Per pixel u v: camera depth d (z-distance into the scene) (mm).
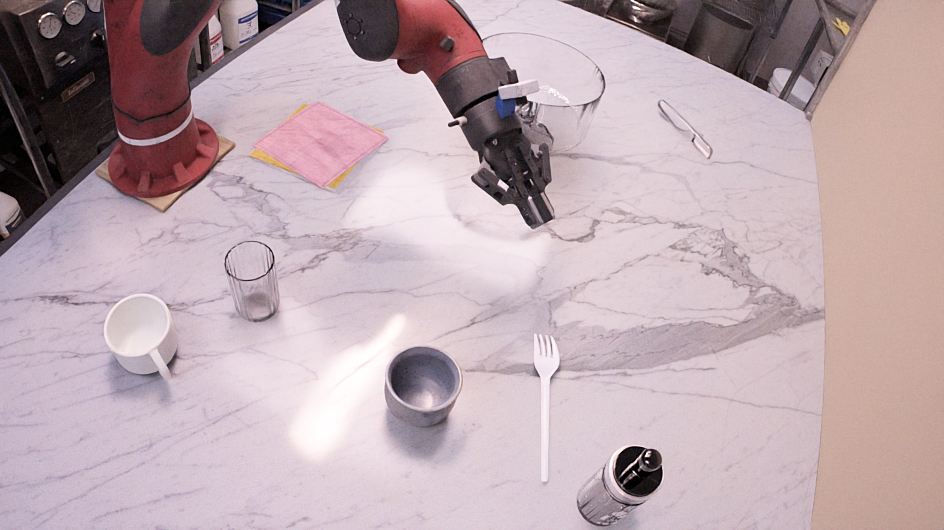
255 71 1114
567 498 680
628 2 2581
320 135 1009
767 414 805
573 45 1398
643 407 781
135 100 731
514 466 697
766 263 1017
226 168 926
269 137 986
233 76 1093
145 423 632
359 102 1095
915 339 634
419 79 1178
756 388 832
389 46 649
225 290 779
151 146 811
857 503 607
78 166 1503
